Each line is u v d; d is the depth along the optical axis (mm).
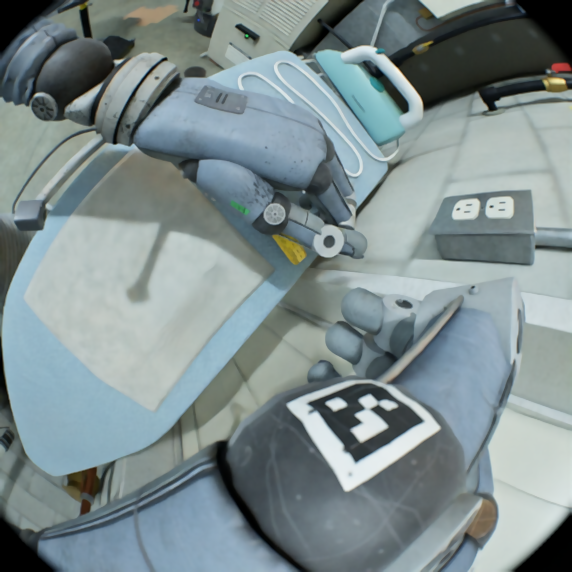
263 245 314
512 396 157
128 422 249
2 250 291
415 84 851
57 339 196
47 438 167
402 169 458
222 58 833
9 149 380
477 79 505
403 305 106
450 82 664
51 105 56
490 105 270
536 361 101
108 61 70
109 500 267
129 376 249
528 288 107
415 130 632
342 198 191
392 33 376
